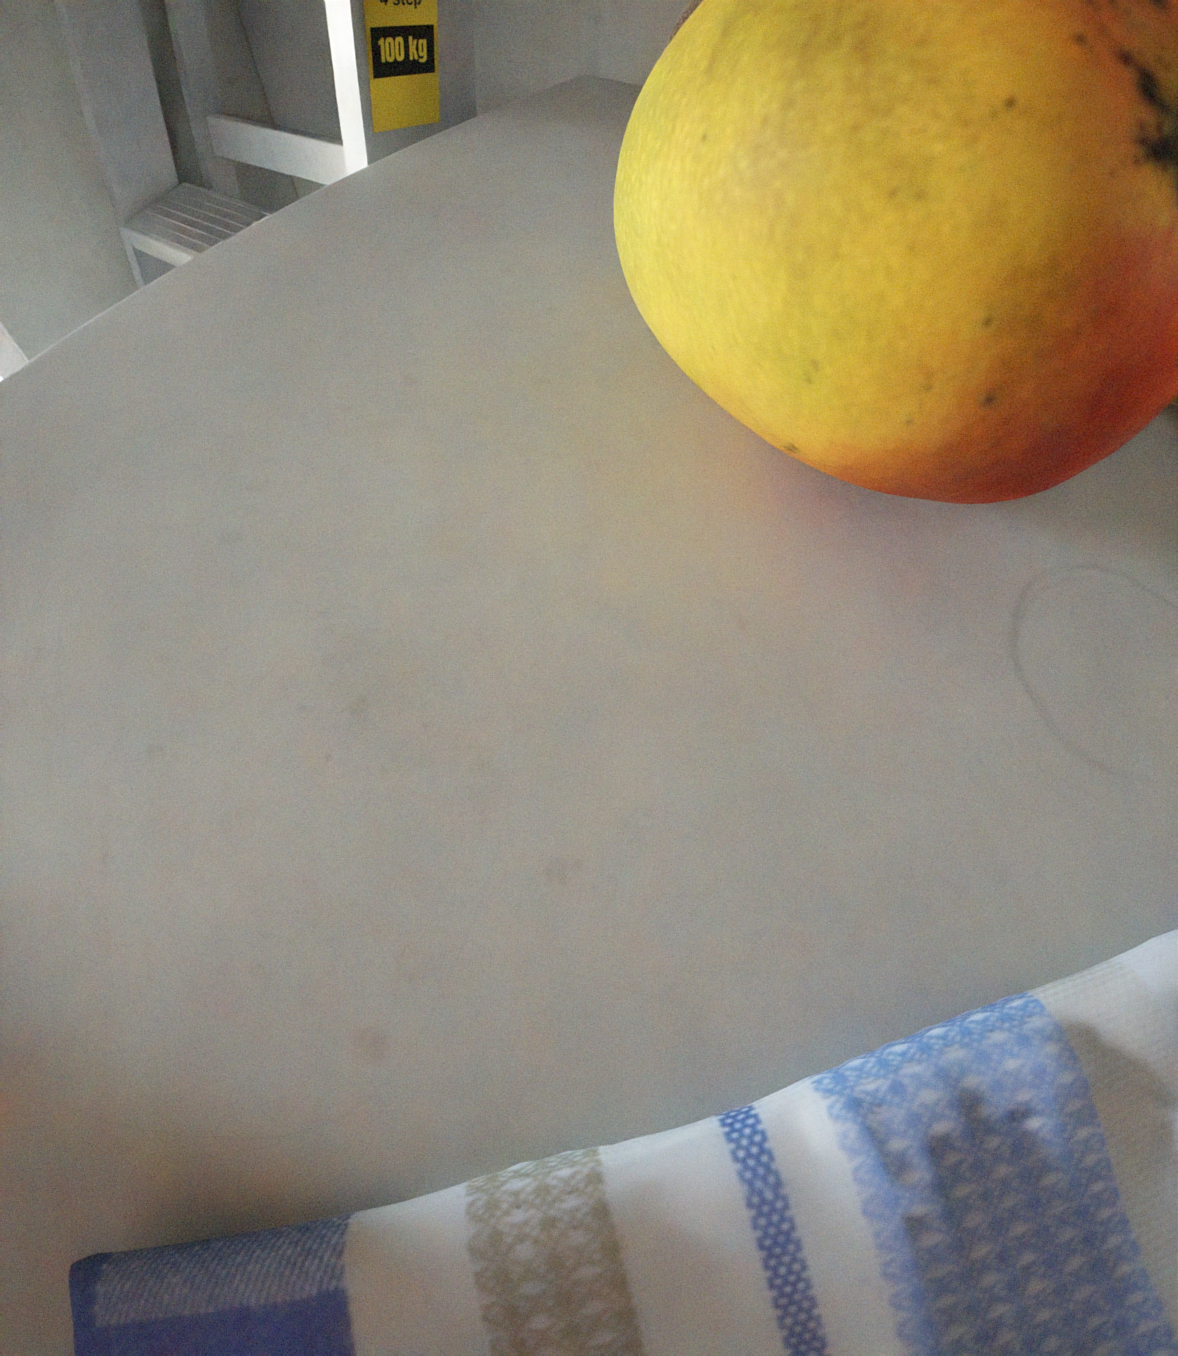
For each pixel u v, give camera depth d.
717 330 0.123
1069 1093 0.086
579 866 0.120
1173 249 0.080
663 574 0.153
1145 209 0.076
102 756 0.129
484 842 0.122
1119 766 0.129
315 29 0.497
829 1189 0.082
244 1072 0.101
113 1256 0.078
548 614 0.147
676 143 0.108
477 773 0.129
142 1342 0.069
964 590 0.152
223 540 0.158
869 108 0.081
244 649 0.142
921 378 0.101
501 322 0.203
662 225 0.119
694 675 0.140
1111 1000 0.094
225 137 0.494
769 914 0.116
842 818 0.124
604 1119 0.099
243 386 0.189
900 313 0.094
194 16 0.426
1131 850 0.120
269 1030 0.105
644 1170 0.086
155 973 0.108
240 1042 0.103
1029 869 0.119
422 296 0.211
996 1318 0.073
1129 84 0.070
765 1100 0.094
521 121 0.295
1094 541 0.160
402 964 0.111
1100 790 0.127
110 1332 0.069
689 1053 0.104
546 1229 0.080
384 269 0.221
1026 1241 0.079
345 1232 0.082
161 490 0.167
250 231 0.241
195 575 0.152
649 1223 0.081
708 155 0.102
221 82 0.552
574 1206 0.082
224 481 0.168
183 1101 0.098
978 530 0.161
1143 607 0.150
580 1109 0.100
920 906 0.116
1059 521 0.164
